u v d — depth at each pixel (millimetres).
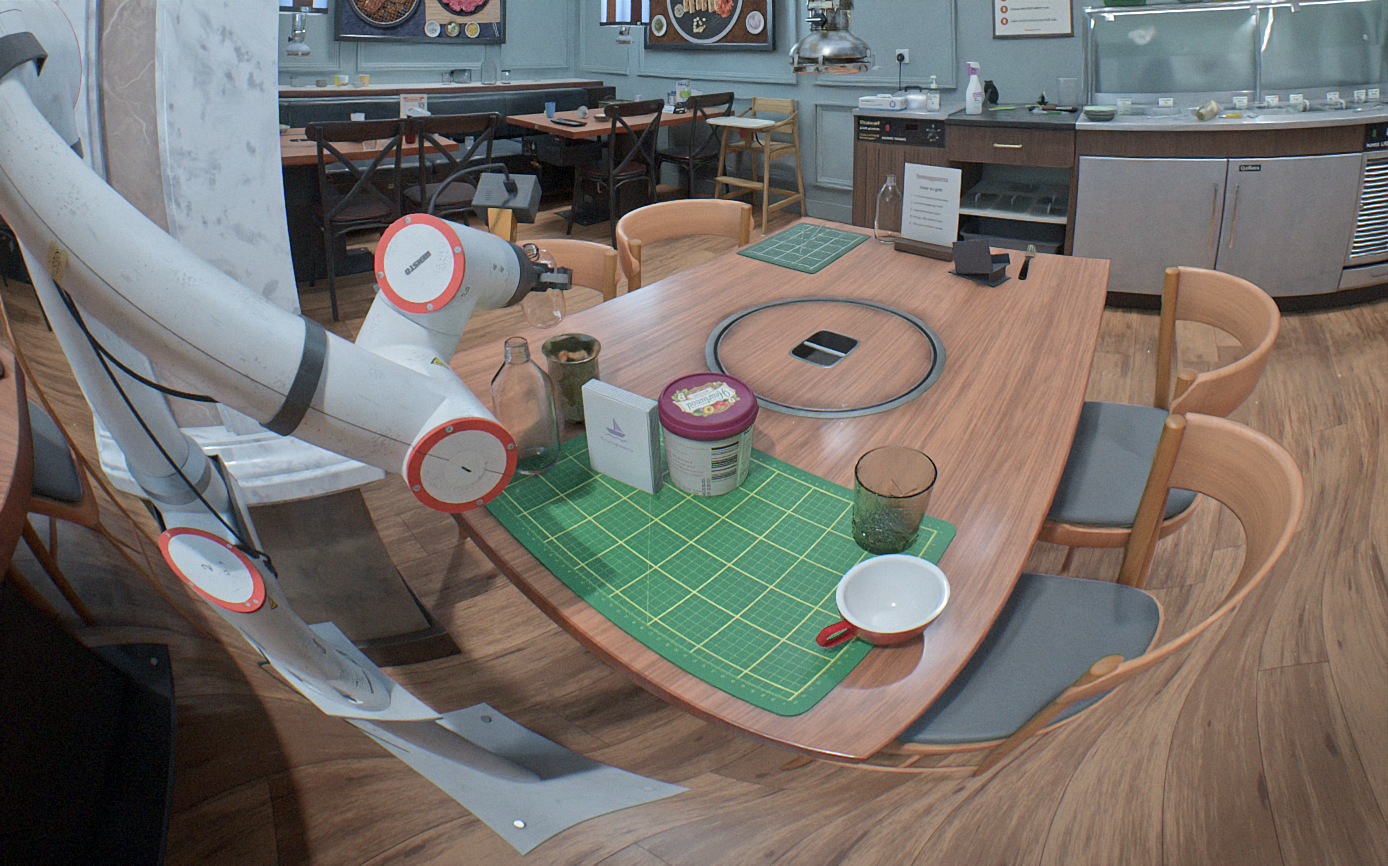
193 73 496
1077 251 2054
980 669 285
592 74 5480
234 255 504
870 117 2948
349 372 238
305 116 3080
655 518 436
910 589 297
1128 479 592
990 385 652
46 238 110
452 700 310
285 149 2025
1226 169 1707
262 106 564
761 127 3436
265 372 194
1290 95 1856
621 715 398
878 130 2911
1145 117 2028
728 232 1579
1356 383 684
